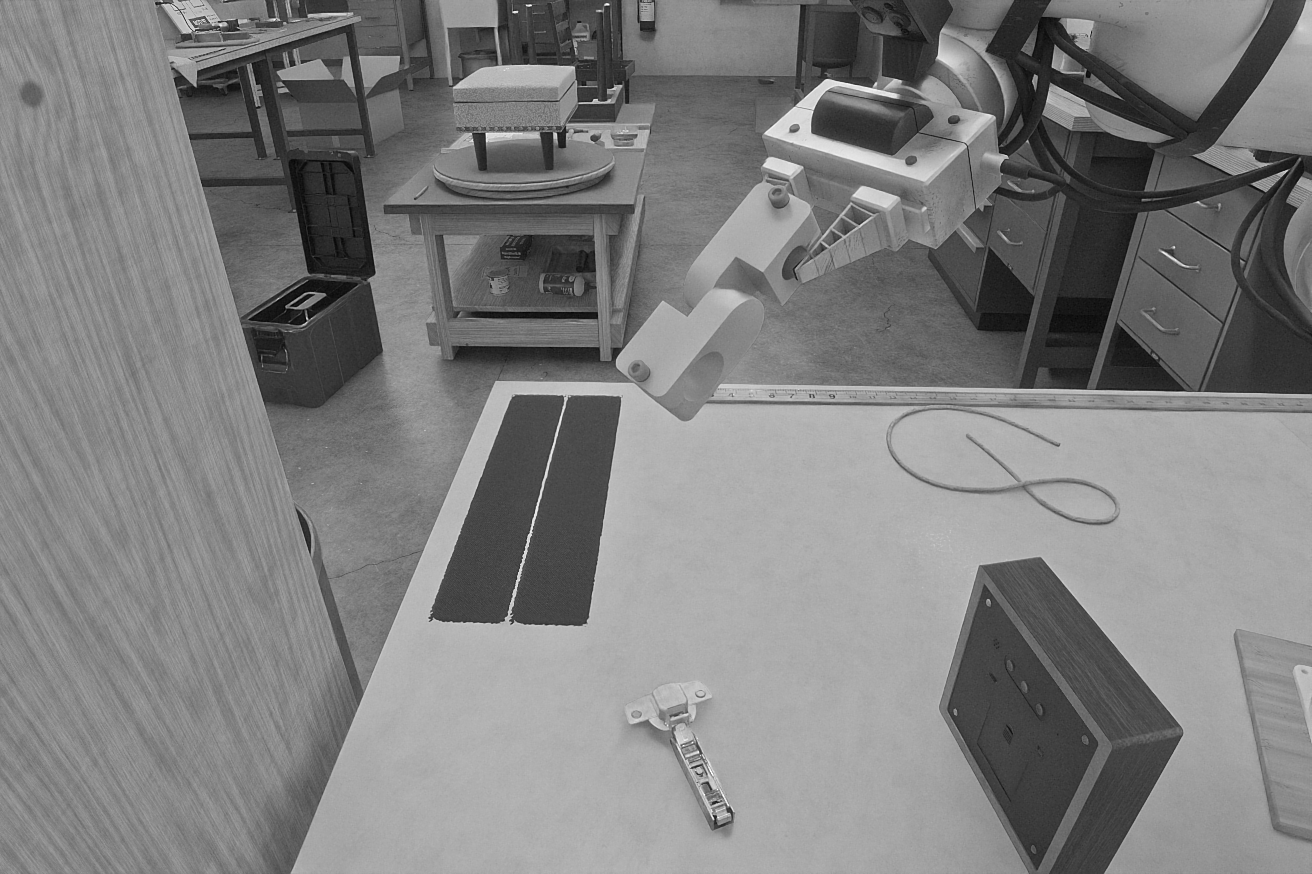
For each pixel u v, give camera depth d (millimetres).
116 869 388
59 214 350
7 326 323
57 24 342
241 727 511
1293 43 387
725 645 682
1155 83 416
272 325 2424
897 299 3217
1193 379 1808
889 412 1001
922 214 416
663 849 529
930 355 2804
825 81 492
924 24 409
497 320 2731
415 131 5926
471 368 2743
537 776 577
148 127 410
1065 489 863
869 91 469
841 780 572
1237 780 560
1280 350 1713
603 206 2439
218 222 4161
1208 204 1749
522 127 2438
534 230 2542
